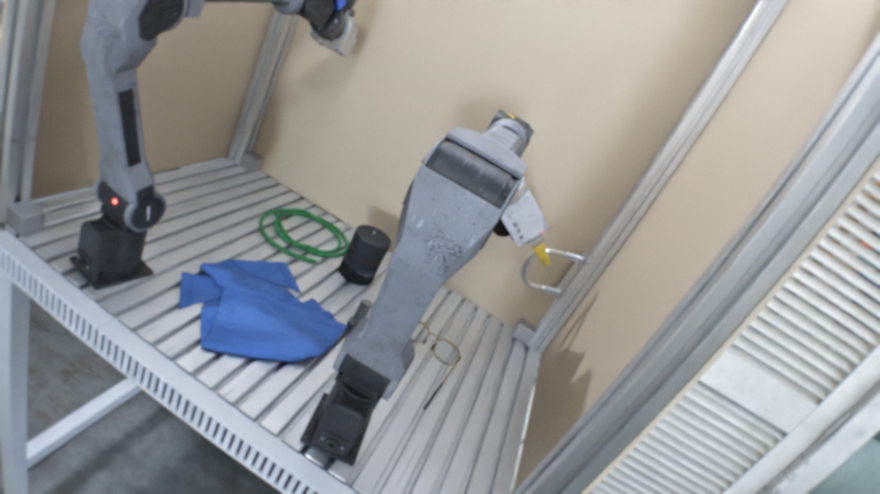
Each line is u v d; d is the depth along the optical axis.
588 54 0.900
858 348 1.066
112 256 0.658
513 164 0.454
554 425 0.704
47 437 1.029
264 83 1.080
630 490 1.376
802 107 0.495
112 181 0.615
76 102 0.711
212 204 0.977
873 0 0.444
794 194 0.351
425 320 0.979
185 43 0.851
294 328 0.740
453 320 1.029
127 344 0.608
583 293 1.002
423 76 1.008
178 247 0.822
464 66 0.977
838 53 0.471
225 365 0.655
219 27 0.906
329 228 1.109
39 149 0.694
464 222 0.415
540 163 0.990
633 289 0.726
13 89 0.572
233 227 0.940
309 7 0.708
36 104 0.611
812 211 0.351
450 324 1.012
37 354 1.404
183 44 0.848
